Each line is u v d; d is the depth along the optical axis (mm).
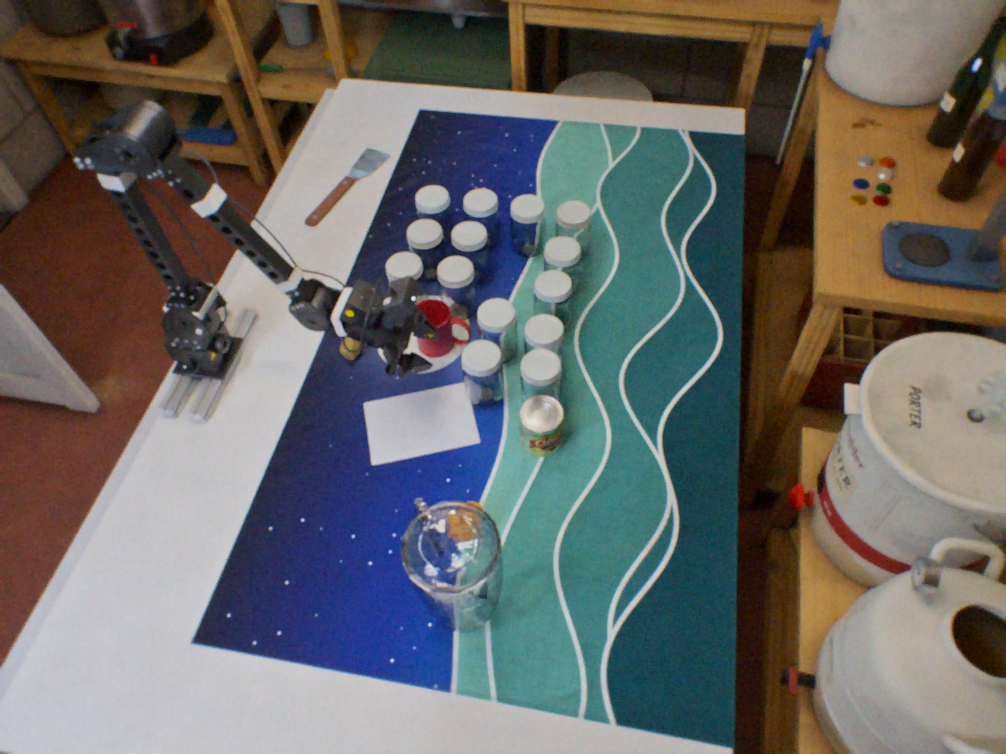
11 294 2762
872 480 1278
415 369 1403
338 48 2399
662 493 1395
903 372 1298
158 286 2757
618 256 1754
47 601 1328
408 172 1961
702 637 1240
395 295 1314
